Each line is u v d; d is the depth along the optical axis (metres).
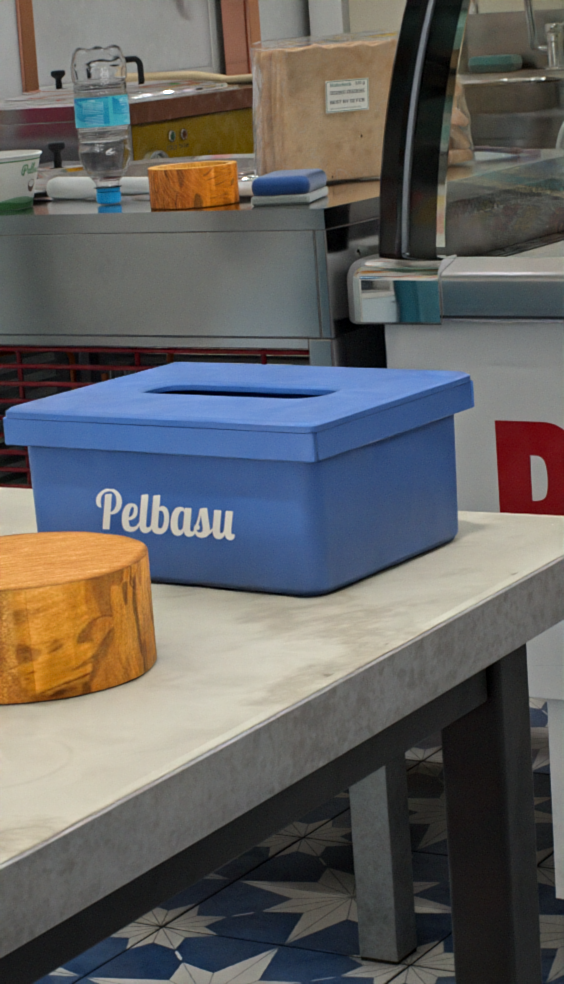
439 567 0.992
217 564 0.977
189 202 2.449
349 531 0.965
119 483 0.996
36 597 0.832
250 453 0.950
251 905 2.680
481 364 2.356
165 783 0.750
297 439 0.936
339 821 2.933
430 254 2.349
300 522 0.949
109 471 0.998
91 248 2.492
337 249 2.373
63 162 3.166
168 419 0.970
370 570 0.980
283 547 0.956
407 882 2.493
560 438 2.329
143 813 0.740
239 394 1.089
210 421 0.958
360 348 2.428
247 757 0.791
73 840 0.709
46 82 4.147
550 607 0.986
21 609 0.832
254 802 0.795
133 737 0.792
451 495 1.028
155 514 0.988
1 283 2.559
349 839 2.868
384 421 0.973
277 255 2.384
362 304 2.352
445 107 2.373
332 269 2.367
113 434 0.987
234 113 3.520
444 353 2.374
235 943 2.574
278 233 2.378
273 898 2.697
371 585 0.970
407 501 0.999
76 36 4.215
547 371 2.322
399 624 0.908
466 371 2.366
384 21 4.675
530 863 1.064
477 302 2.294
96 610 0.842
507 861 1.046
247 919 2.640
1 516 1.152
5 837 0.703
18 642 0.834
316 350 2.383
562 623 2.369
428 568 0.991
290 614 0.934
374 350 2.453
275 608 0.945
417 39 2.397
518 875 1.054
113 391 1.041
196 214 2.421
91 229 2.487
